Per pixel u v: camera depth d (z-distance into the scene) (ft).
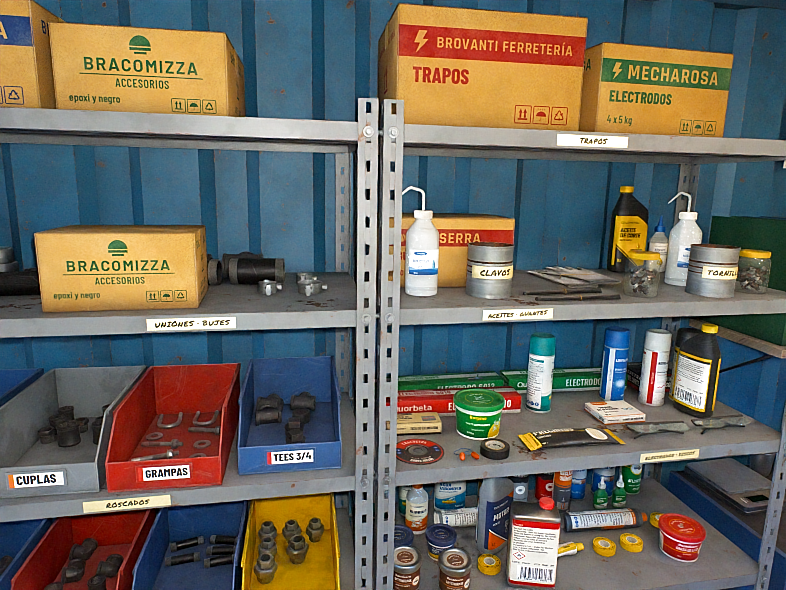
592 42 4.794
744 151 3.632
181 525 4.603
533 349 4.508
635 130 3.943
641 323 5.452
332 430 4.141
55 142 4.104
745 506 5.048
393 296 3.337
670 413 4.617
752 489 5.288
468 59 3.570
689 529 4.572
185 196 4.384
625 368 4.786
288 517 4.734
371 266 3.274
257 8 4.221
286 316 3.243
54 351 4.417
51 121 2.806
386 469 3.618
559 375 5.060
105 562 4.187
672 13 4.887
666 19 4.908
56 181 4.181
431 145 3.876
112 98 3.201
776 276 4.624
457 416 4.138
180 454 3.732
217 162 4.491
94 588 3.939
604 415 4.390
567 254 5.145
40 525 4.150
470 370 5.182
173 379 4.312
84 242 3.070
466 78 3.591
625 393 5.045
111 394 4.273
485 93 3.631
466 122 3.651
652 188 5.185
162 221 4.386
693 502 5.523
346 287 4.029
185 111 3.278
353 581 4.221
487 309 3.489
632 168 5.233
